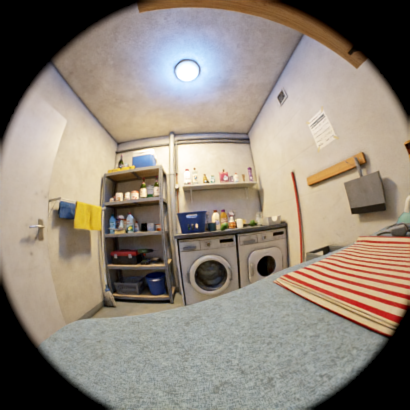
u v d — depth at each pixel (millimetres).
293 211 1317
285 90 1029
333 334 61
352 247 225
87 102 990
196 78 1098
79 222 969
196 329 109
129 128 1703
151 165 1711
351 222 650
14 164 314
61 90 601
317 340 63
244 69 990
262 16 176
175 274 1864
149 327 108
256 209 2085
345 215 700
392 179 341
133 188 1936
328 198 849
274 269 1370
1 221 245
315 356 50
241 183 1890
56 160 787
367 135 434
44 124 480
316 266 195
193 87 1218
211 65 947
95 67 642
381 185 389
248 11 166
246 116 1771
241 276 1361
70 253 943
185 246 1358
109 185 1799
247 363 63
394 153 299
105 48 510
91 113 1168
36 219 510
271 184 1715
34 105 337
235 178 1921
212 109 1612
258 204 2098
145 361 64
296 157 1160
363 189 504
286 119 1167
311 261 244
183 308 150
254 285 197
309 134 923
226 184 1886
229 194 2068
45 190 592
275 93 1202
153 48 673
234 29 562
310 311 102
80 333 73
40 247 519
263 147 1776
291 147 1203
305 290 137
